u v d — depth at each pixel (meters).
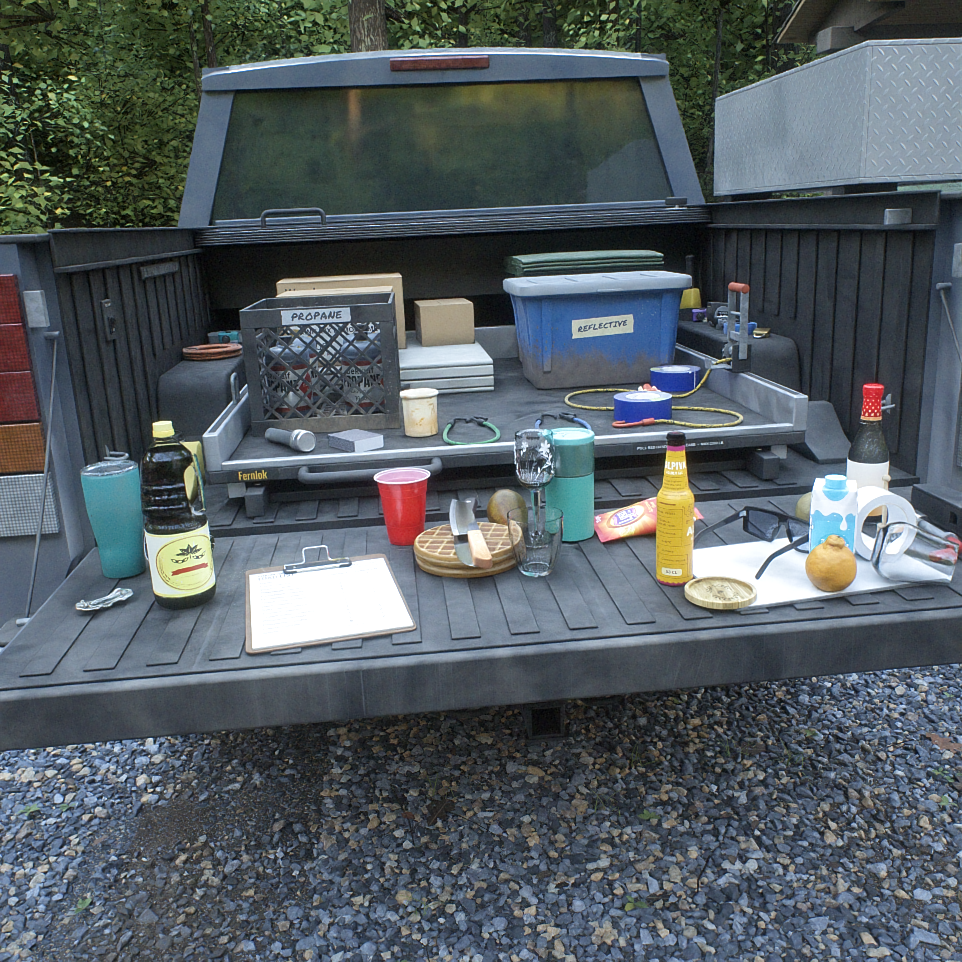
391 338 2.055
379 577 1.457
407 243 3.020
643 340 2.475
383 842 2.138
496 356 3.095
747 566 1.437
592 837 2.120
